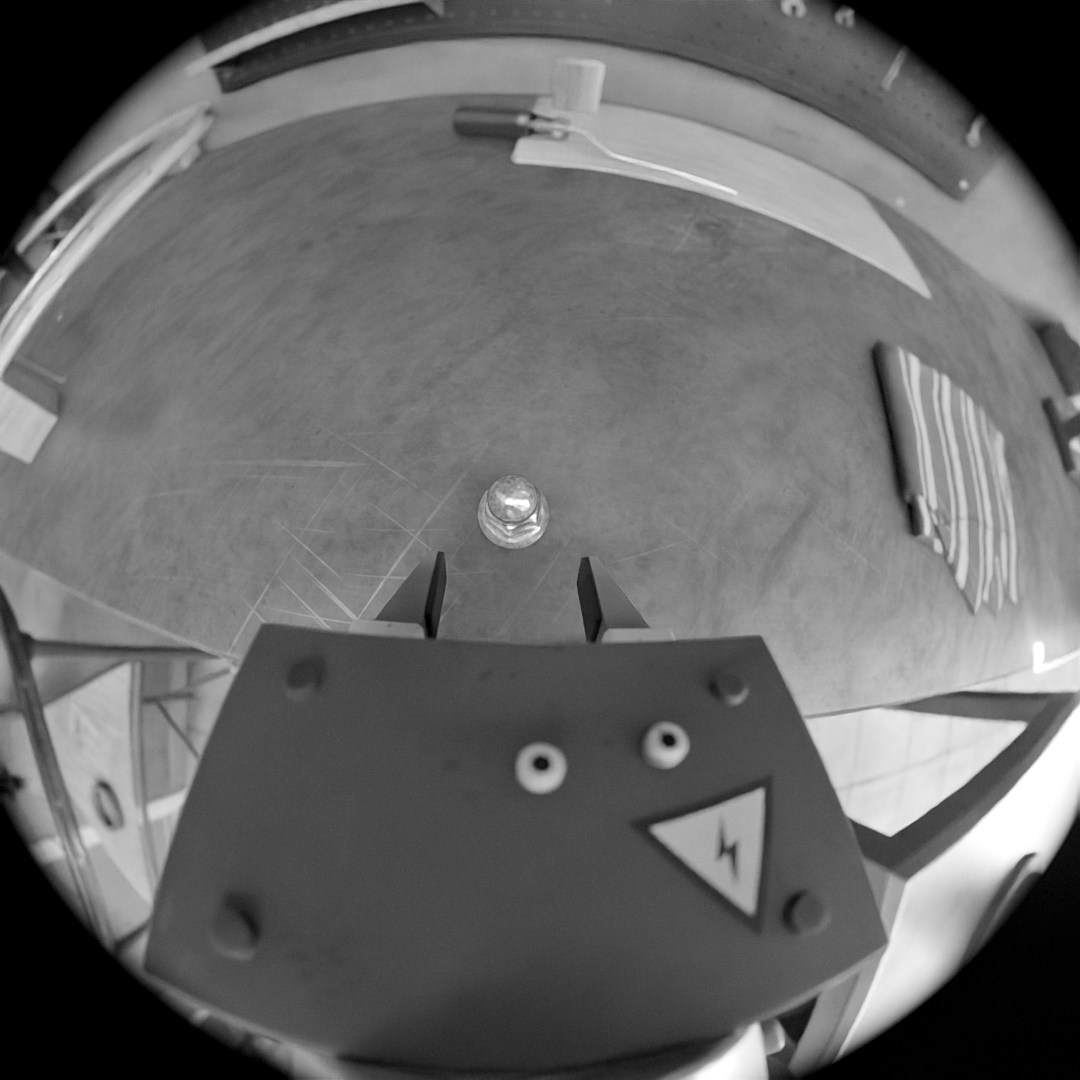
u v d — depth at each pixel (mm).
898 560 159
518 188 215
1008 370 237
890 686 142
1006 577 161
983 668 145
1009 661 147
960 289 269
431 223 200
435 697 54
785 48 160
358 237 196
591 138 222
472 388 167
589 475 160
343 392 164
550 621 144
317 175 224
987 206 204
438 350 172
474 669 59
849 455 173
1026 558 170
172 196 239
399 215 203
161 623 131
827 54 143
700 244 208
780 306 198
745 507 160
